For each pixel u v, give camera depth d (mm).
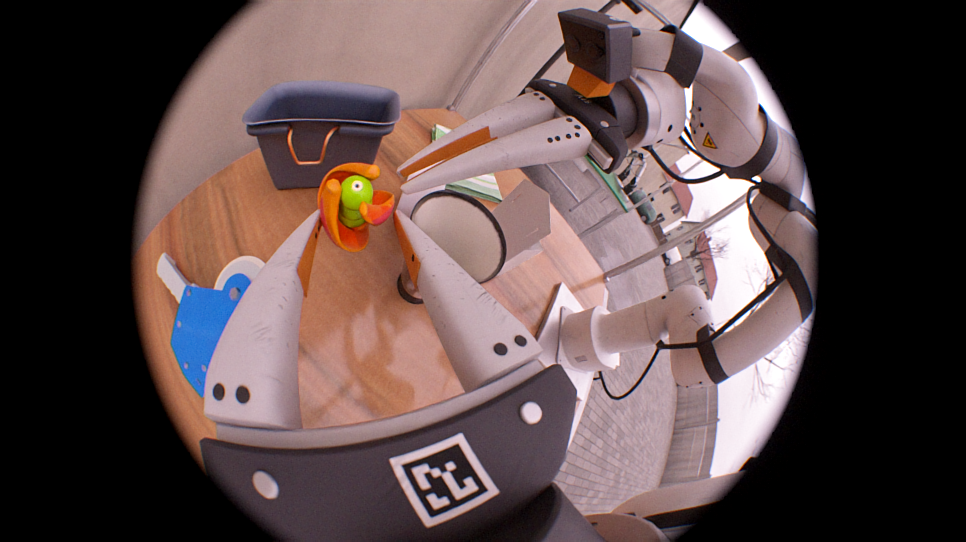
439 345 252
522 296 369
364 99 209
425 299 82
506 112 114
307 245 70
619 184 1512
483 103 733
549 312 373
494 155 106
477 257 199
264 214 178
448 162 112
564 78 895
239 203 152
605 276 610
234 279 100
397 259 272
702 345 109
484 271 173
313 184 227
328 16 93
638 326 238
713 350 92
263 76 102
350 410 158
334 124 153
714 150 75
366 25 163
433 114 502
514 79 672
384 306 236
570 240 578
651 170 4509
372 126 178
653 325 216
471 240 205
